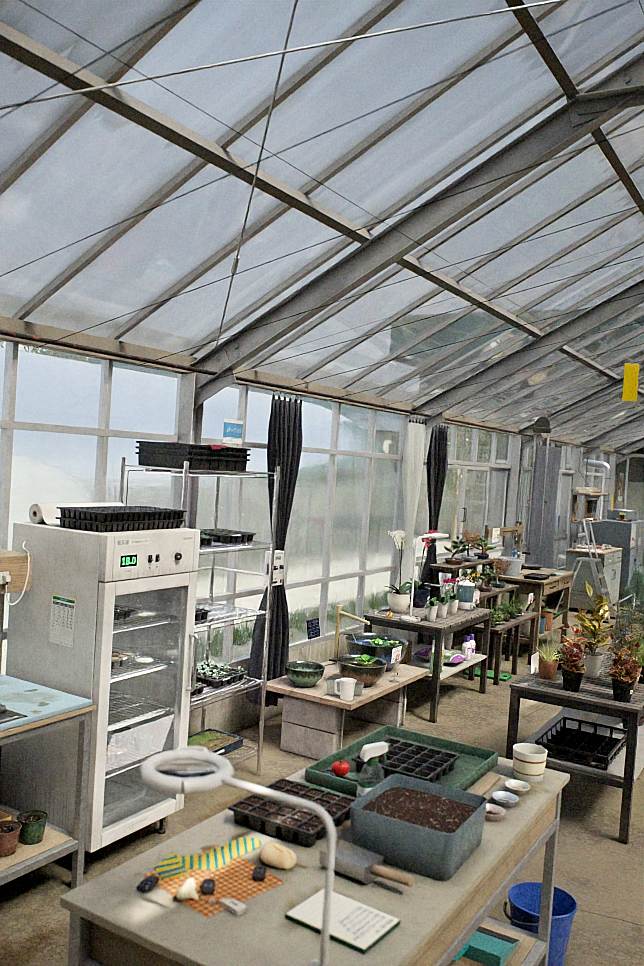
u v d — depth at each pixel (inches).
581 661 188.55
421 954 75.68
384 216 165.03
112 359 169.56
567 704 171.99
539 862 155.56
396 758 111.30
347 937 71.07
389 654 222.56
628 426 481.07
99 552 136.90
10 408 150.83
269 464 210.57
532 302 245.74
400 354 242.22
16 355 151.12
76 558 139.53
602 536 498.44
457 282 208.64
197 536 155.49
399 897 79.27
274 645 214.69
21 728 122.02
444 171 158.54
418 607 267.13
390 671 227.71
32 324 151.05
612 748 180.58
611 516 514.29
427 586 294.58
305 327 202.27
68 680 140.27
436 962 79.16
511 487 393.01
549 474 426.42
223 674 182.30
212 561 196.39
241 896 77.51
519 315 248.97
